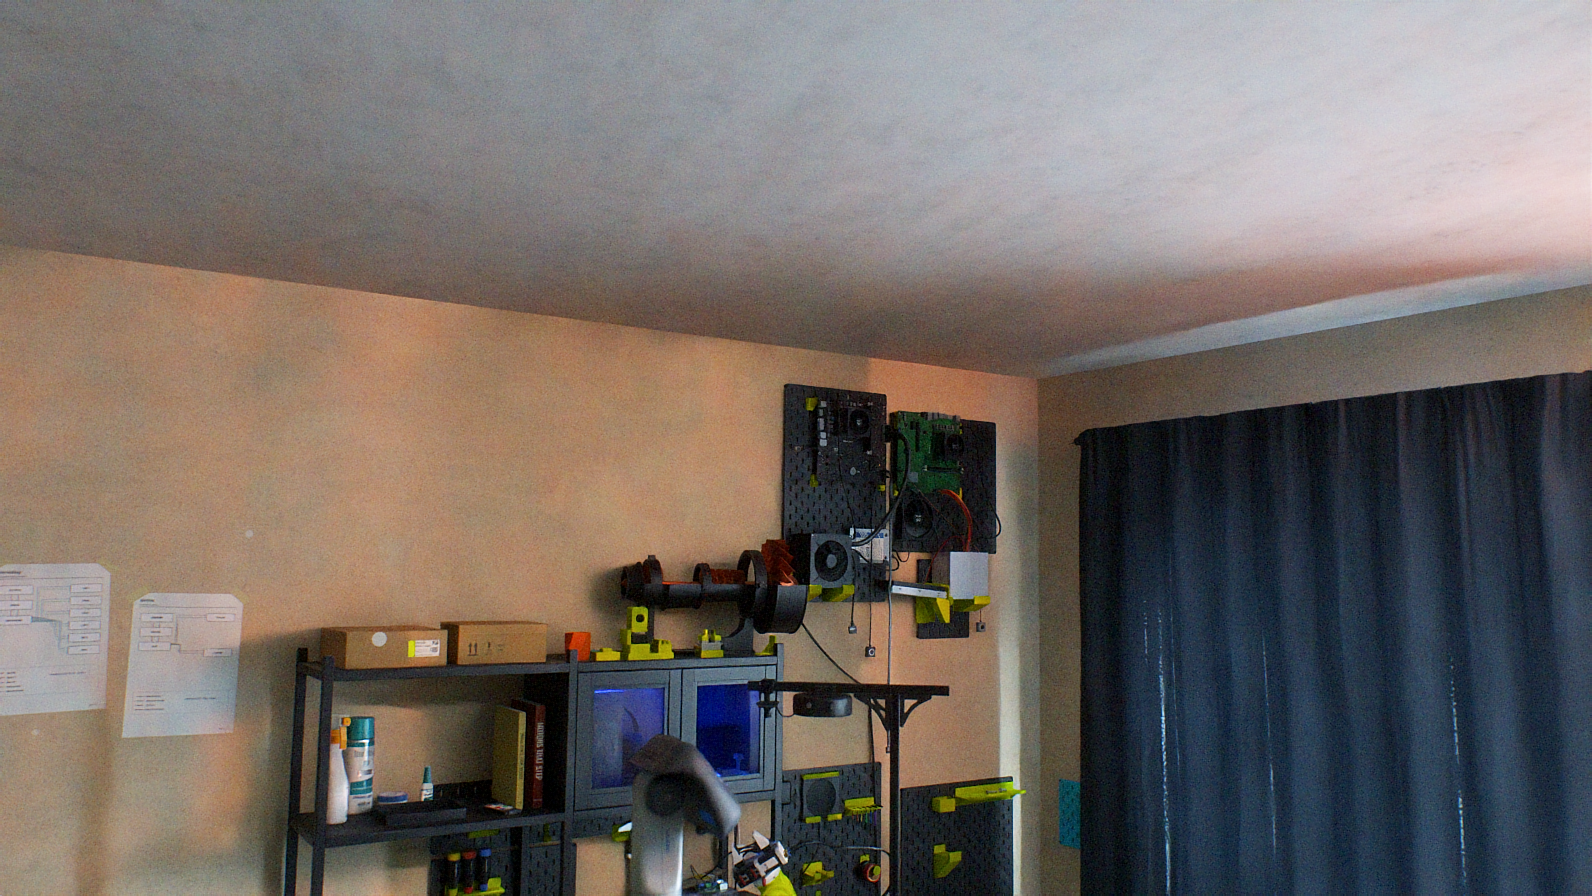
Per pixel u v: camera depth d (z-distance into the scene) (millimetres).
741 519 3327
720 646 2945
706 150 1829
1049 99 1614
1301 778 2926
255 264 2570
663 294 2806
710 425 3296
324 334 2761
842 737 3455
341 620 2733
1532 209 2071
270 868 2614
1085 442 3595
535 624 2721
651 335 3219
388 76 1565
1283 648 2980
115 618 2491
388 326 2841
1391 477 2771
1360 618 2838
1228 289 2685
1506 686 2561
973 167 1891
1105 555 3518
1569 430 2483
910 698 2563
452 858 2781
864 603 3533
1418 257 2394
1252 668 3085
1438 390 2688
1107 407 3721
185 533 2574
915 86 1576
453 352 2922
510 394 2992
